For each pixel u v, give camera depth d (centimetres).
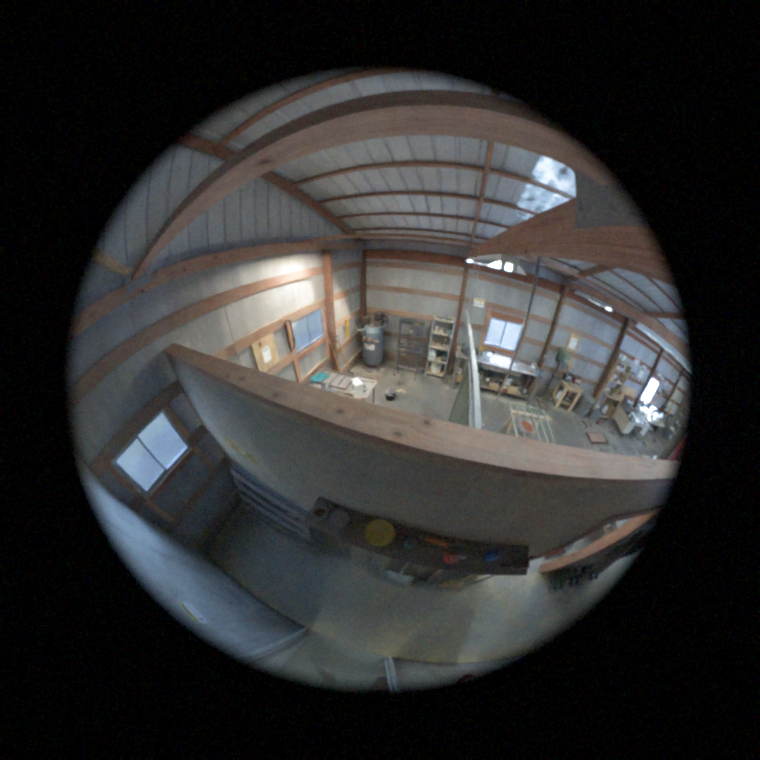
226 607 63.4
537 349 418.1
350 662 68.1
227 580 118.1
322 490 112.5
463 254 375.8
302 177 169.4
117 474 63.1
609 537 65.9
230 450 166.7
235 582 127.8
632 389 304.5
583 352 359.3
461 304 425.3
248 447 126.6
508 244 69.7
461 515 76.0
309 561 184.6
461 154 106.1
